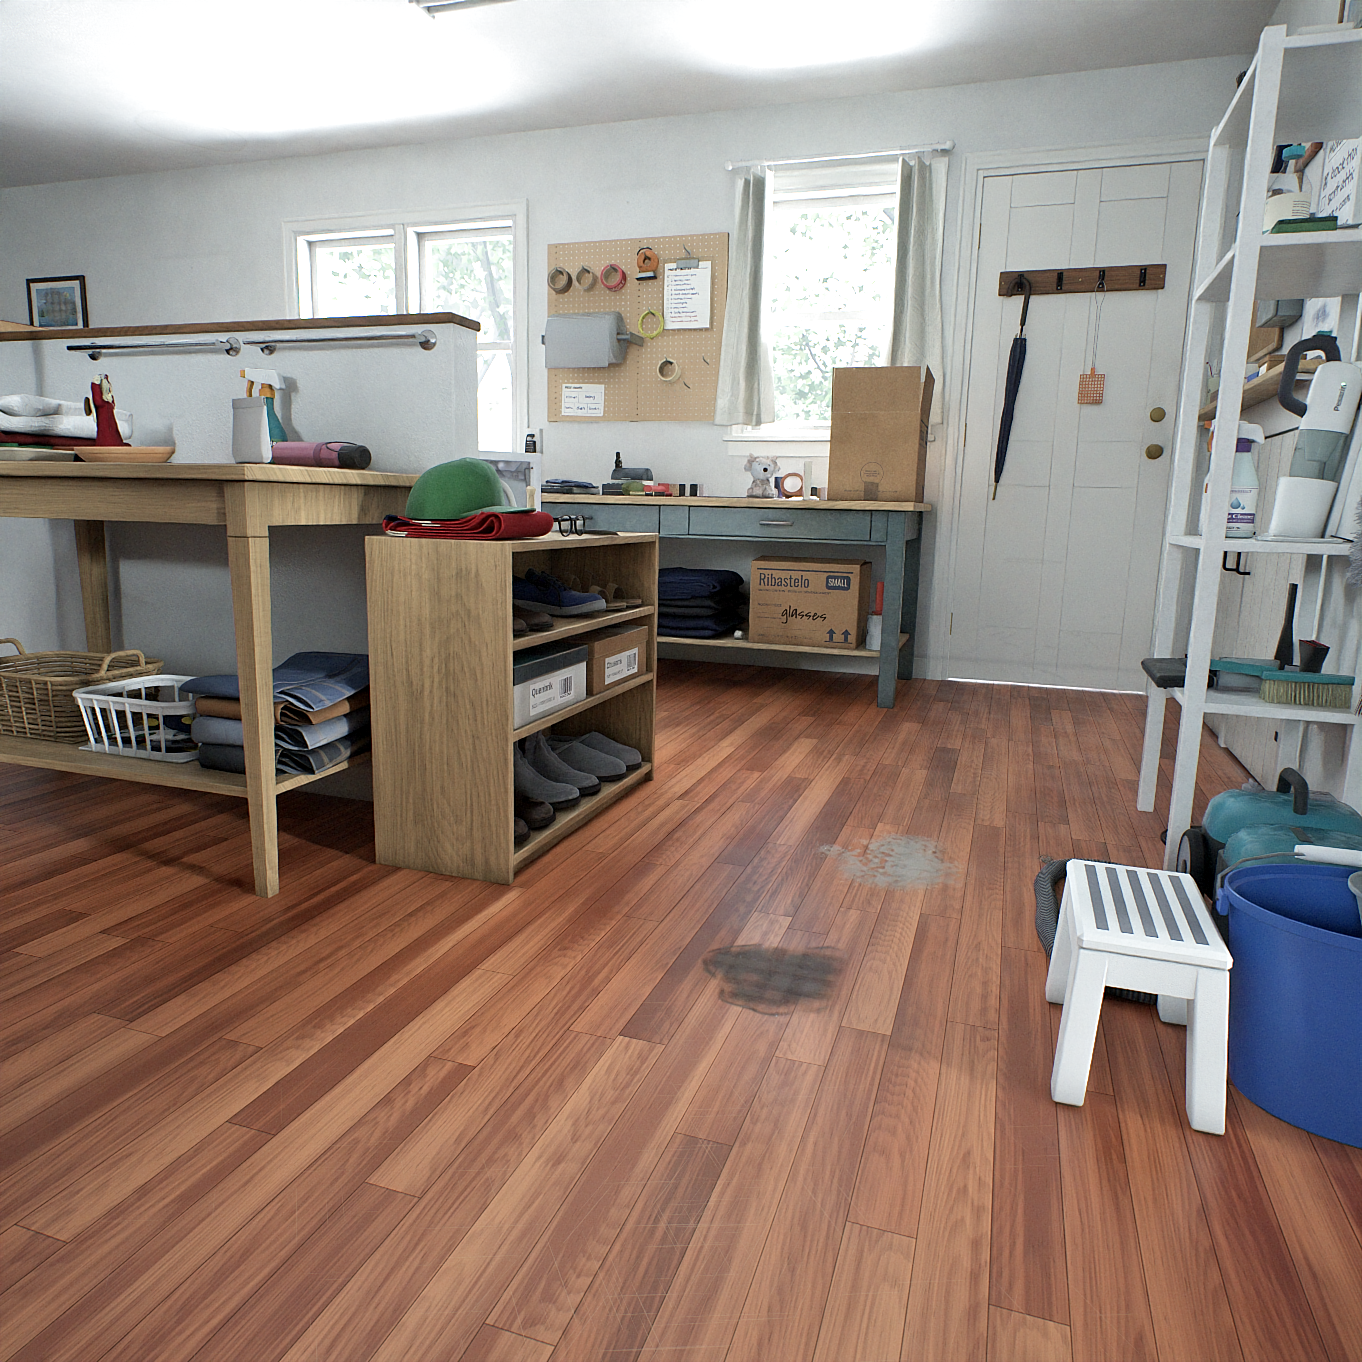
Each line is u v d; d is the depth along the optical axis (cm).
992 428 395.4
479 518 174.5
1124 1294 90.2
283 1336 83.5
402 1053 126.4
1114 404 380.4
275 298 493.5
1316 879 128.7
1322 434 184.5
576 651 204.0
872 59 358.9
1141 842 215.1
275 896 174.8
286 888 178.5
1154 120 359.5
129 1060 123.4
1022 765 278.2
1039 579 399.5
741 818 224.8
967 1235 97.0
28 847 195.7
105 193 517.0
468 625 176.3
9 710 201.6
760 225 405.6
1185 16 322.6
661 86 386.5
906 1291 89.9
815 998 143.2
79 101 415.7
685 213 420.3
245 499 160.4
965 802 241.5
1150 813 236.2
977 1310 87.9
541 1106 116.0
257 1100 115.9
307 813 220.9
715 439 431.8
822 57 358.3
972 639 411.0
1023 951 160.2
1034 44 344.4
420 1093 118.0
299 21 340.7
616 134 424.4
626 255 428.6
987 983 149.0
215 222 497.8
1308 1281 92.2
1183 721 189.3
